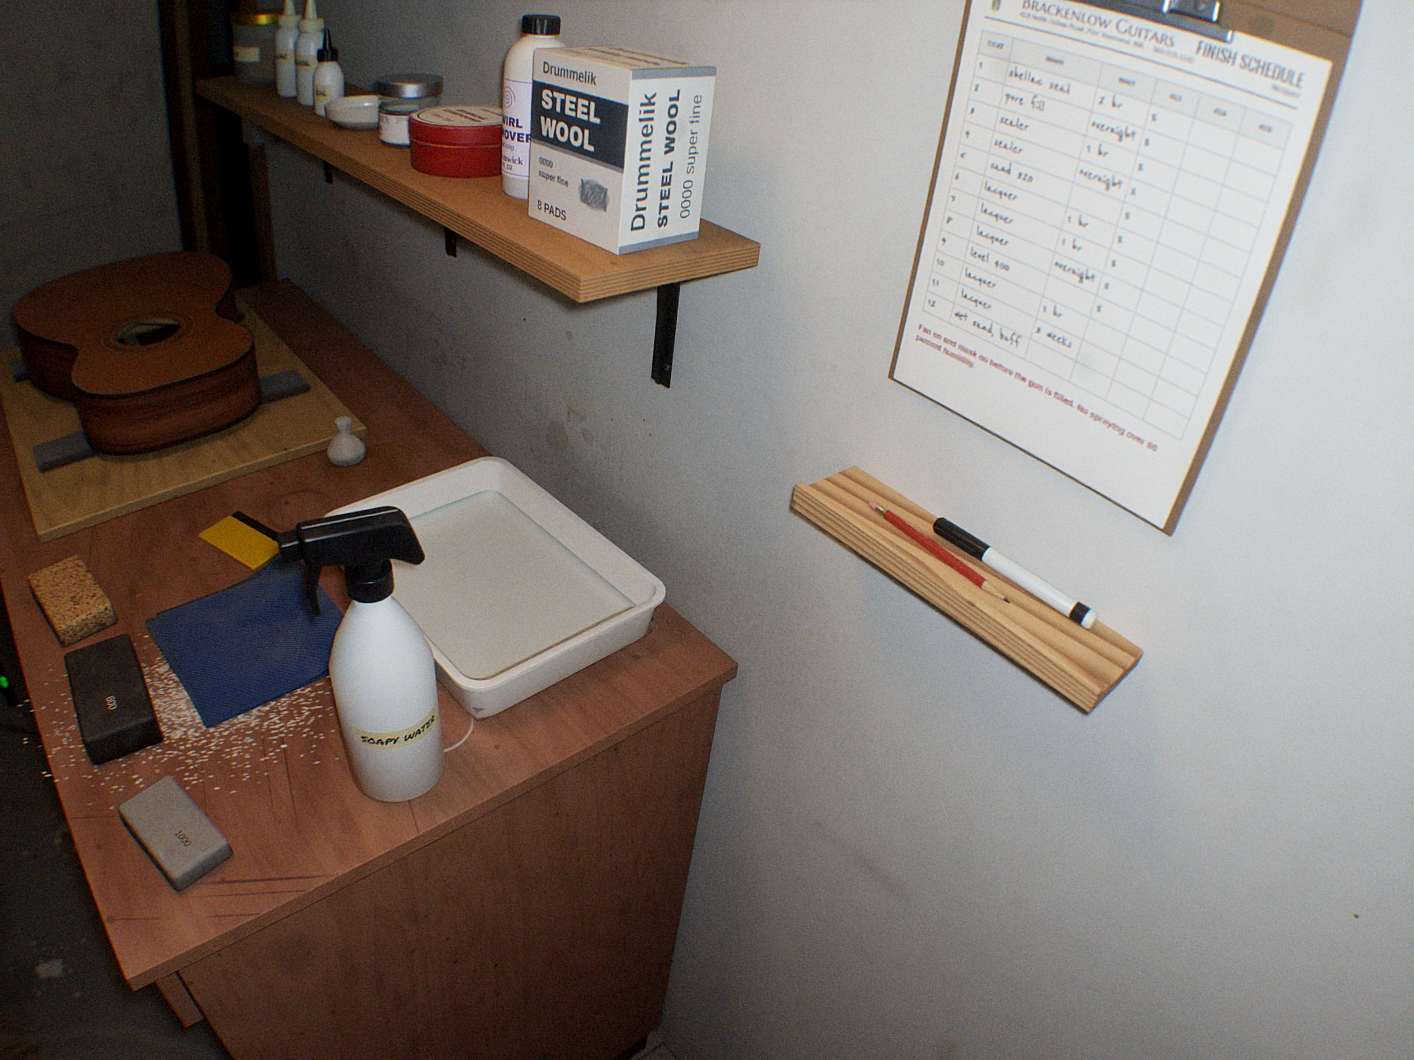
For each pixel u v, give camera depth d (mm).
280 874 657
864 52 578
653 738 899
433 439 1184
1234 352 454
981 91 516
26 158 1874
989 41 499
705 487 870
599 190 632
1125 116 454
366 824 706
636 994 1249
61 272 2086
